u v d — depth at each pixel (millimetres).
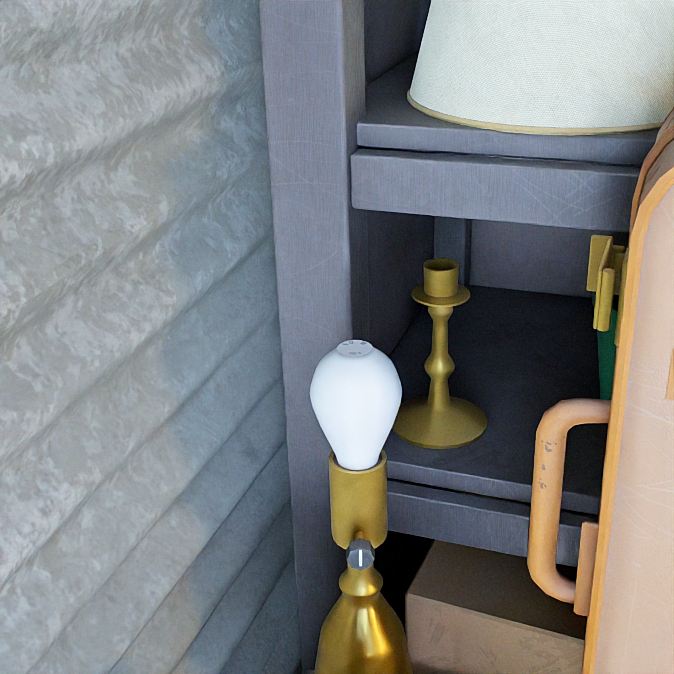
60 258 535
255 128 762
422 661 916
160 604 739
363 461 613
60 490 569
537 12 625
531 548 657
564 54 625
